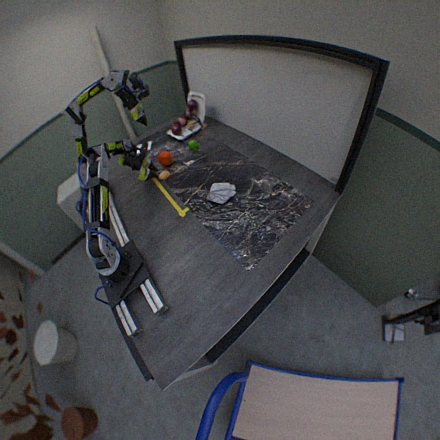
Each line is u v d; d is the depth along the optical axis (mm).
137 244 681
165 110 1692
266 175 888
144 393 852
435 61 311
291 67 651
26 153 843
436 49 289
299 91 698
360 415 640
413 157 538
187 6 843
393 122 536
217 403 320
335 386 775
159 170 956
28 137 811
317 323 1143
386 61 370
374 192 761
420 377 763
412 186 594
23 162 846
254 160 963
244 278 597
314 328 1124
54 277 1312
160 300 514
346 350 1004
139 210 790
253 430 663
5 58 442
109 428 649
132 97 626
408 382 770
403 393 734
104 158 527
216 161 970
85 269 1396
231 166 939
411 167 563
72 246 1526
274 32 652
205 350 462
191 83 1230
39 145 912
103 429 634
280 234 691
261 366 879
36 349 695
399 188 648
